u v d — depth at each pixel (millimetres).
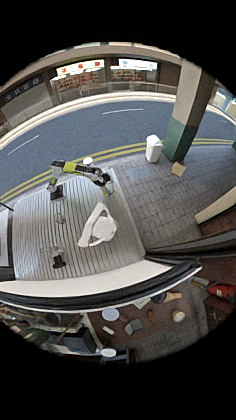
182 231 1468
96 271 713
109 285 333
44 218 909
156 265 408
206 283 1037
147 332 358
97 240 774
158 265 394
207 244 302
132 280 320
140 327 384
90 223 834
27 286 417
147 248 1423
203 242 360
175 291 473
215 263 254
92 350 251
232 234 209
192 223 1499
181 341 596
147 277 296
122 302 168
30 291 315
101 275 584
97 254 758
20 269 695
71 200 980
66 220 887
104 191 781
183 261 217
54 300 170
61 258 752
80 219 884
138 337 344
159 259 394
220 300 663
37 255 762
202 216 1343
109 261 742
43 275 685
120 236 805
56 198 966
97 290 299
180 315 349
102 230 785
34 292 305
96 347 296
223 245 196
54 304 169
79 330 360
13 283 468
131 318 425
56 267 673
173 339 662
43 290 348
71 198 989
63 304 171
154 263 462
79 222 886
